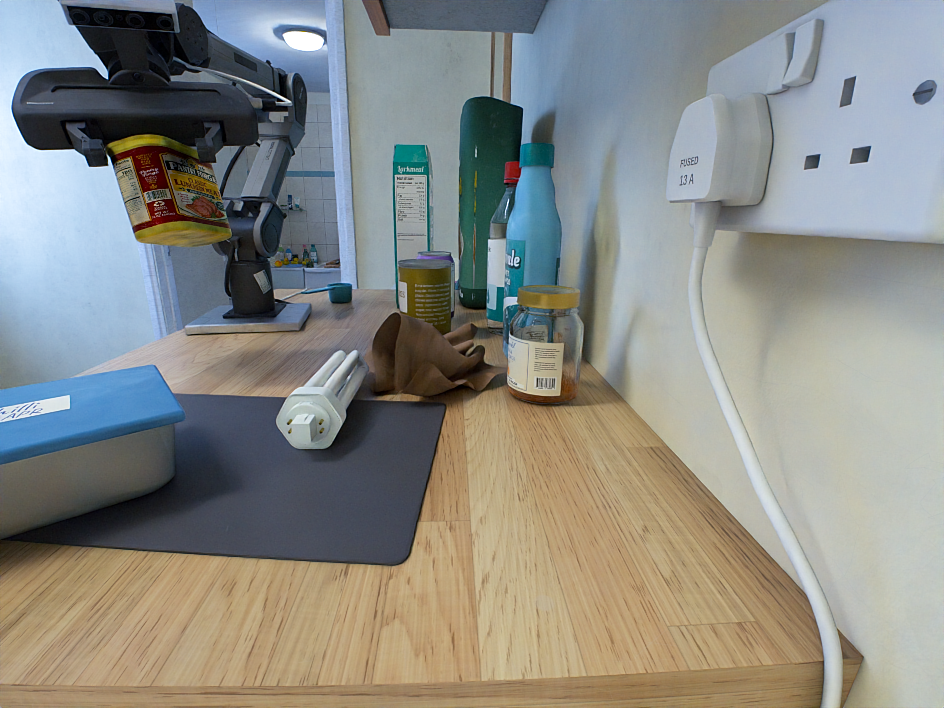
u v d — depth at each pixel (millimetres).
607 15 492
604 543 248
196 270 2537
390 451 339
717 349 292
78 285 2049
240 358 556
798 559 185
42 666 170
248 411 403
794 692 185
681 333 339
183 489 286
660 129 370
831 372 202
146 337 2137
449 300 640
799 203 177
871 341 182
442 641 189
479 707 177
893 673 168
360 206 2015
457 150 1967
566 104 674
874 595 178
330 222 5232
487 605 207
